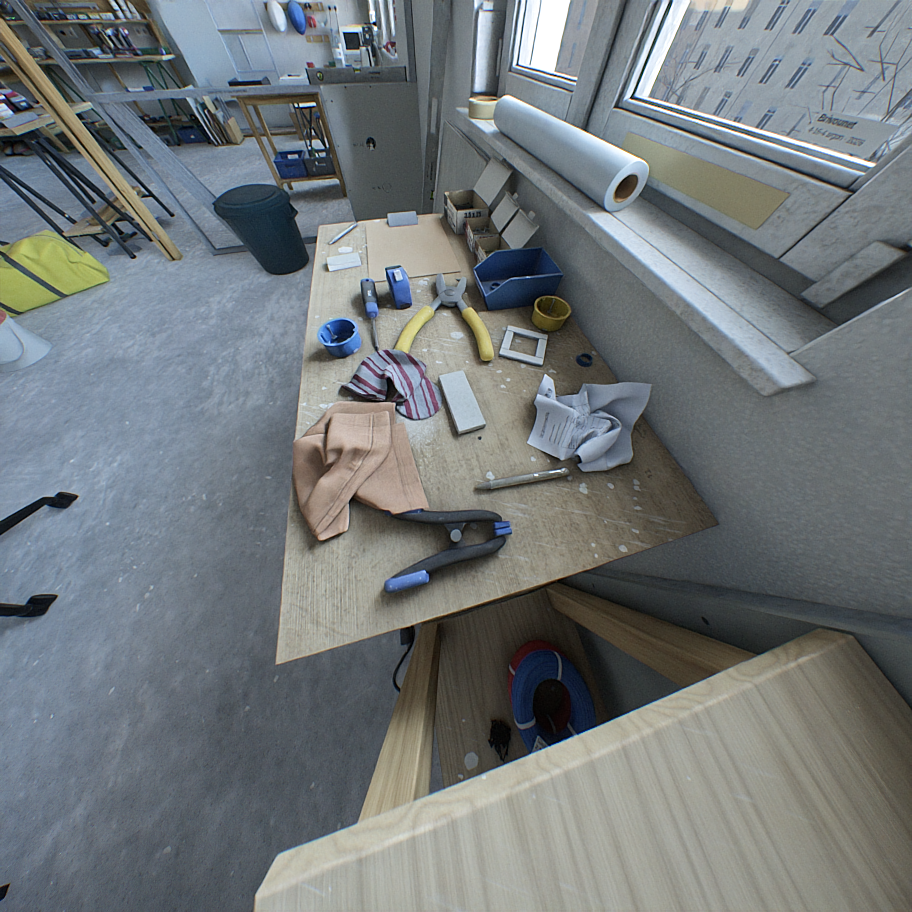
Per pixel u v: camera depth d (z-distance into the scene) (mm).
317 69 1393
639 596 419
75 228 1828
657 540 308
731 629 280
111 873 561
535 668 514
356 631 259
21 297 1568
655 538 309
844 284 240
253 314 1637
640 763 154
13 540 925
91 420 1206
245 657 768
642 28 370
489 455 366
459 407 394
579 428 364
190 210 2500
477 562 295
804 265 267
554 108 576
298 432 382
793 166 265
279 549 929
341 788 635
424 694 330
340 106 1518
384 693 732
